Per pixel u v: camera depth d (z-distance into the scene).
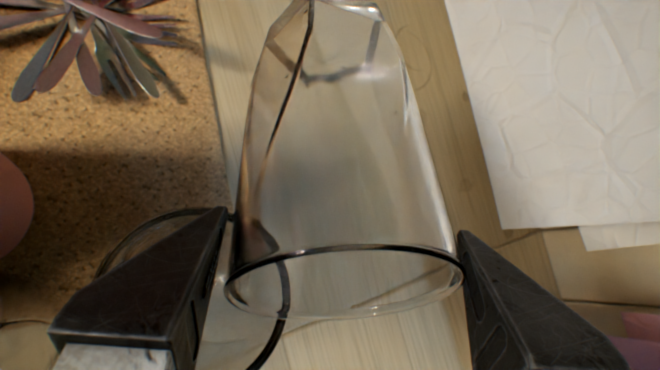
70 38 0.289
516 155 0.248
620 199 0.203
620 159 0.200
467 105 0.447
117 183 0.287
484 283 0.127
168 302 0.101
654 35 0.180
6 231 0.214
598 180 0.210
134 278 0.107
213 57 0.334
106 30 0.293
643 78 0.186
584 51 0.205
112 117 0.293
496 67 0.249
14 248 0.257
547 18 0.218
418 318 0.377
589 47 0.203
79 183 0.278
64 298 0.264
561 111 0.221
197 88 0.322
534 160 0.239
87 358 0.091
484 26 0.250
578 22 0.205
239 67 0.342
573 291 0.444
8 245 0.231
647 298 0.380
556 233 0.446
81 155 0.281
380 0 0.418
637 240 0.231
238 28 0.347
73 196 0.275
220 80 0.334
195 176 0.311
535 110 0.233
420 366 0.370
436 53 0.440
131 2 0.309
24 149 0.267
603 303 0.420
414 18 0.434
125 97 0.295
